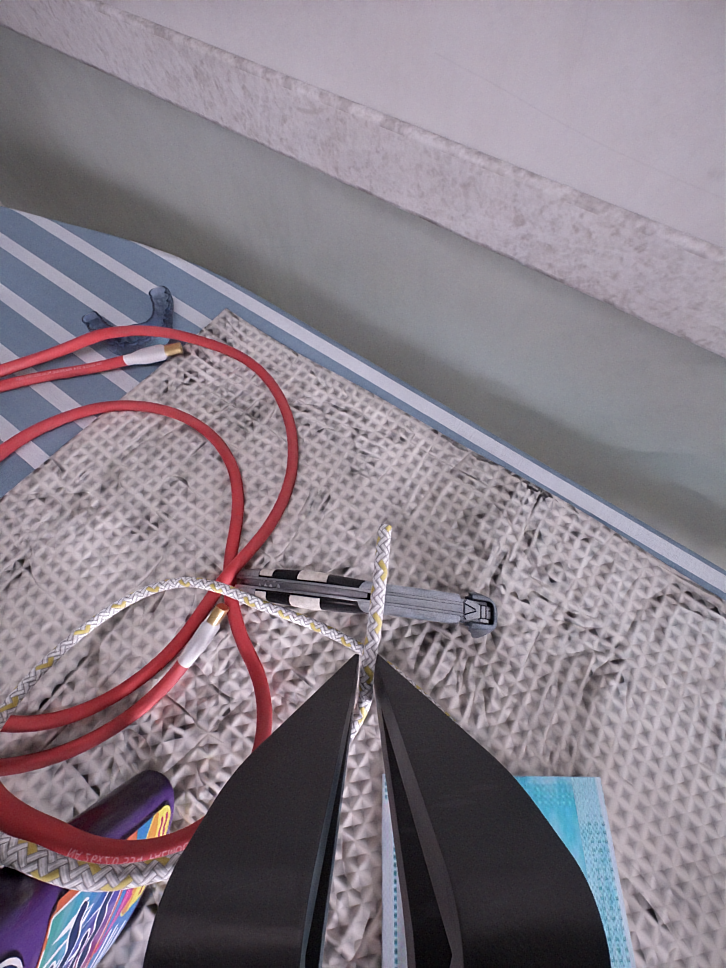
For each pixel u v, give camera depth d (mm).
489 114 143
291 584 154
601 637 169
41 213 536
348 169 189
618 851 139
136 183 327
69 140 338
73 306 245
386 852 137
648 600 175
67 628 166
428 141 158
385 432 209
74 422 209
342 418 212
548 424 253
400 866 76
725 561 252
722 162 118
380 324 277
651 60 111
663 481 231
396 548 183
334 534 186
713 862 138
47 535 182
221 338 234
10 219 278
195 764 147
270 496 193
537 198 150
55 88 292
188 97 214
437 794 60
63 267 259
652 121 120
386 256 225
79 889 85
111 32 211
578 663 164
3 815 96
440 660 164
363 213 211
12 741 149
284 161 216
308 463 201
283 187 231
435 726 79
